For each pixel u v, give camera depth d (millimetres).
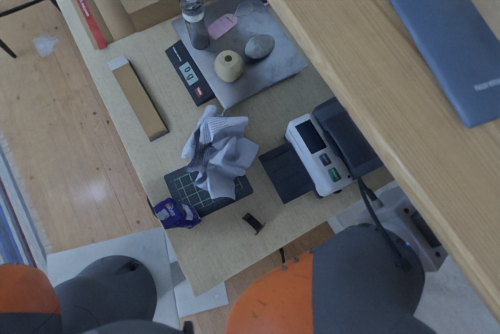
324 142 572
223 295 1381
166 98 712
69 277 749
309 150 566
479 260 203
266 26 725
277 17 781
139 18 731
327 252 265
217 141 633
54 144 1604
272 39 687
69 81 1714
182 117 698
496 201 214
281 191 603
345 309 203
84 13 778
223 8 739
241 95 671
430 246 309
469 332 800
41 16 1843
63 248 1450
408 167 221
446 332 926
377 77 243
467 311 759
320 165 558
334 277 227
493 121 232
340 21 259
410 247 276
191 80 701
